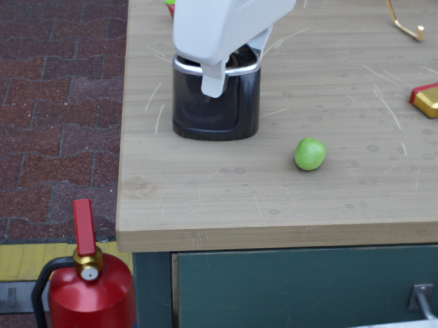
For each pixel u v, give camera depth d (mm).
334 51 832
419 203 628
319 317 689
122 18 2811
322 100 752
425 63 814
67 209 1949
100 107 2330
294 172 659
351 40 853
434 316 654
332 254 639
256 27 638
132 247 612
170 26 874
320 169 663
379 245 639
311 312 684
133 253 652
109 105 2340
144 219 607
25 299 1676
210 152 680
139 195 631
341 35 863
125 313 1220
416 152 685
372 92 766
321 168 664
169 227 603
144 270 665
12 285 1687
